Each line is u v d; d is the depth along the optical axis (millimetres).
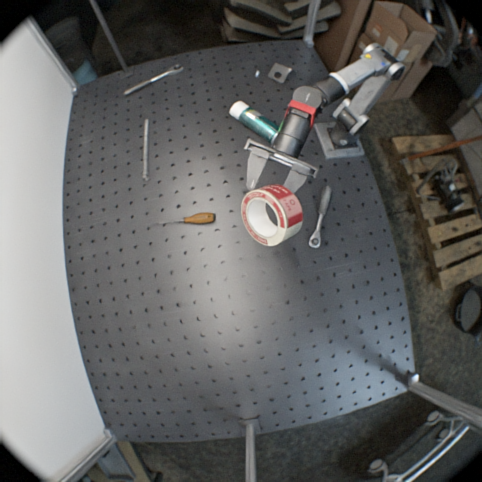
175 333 833
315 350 823
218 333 834
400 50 1169
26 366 520
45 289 719
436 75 1953
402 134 1807
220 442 1454
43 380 567
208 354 822
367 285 855
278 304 848
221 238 883
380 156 1770
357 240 880
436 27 1071
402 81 1577
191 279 862
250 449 609
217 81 990
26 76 615
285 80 991
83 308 844
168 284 859
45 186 798
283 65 951
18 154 636
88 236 886
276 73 998
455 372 1499
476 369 1491
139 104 976
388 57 496
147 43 1990
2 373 417
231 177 917
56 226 850
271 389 802
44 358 611
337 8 1232
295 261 870
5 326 491
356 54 1558
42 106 756
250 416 785
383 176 1744
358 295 850
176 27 2027
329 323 837
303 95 514
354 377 804
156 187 913
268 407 790
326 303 847
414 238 1672
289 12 1214
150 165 927
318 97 510
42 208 771
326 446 1438
